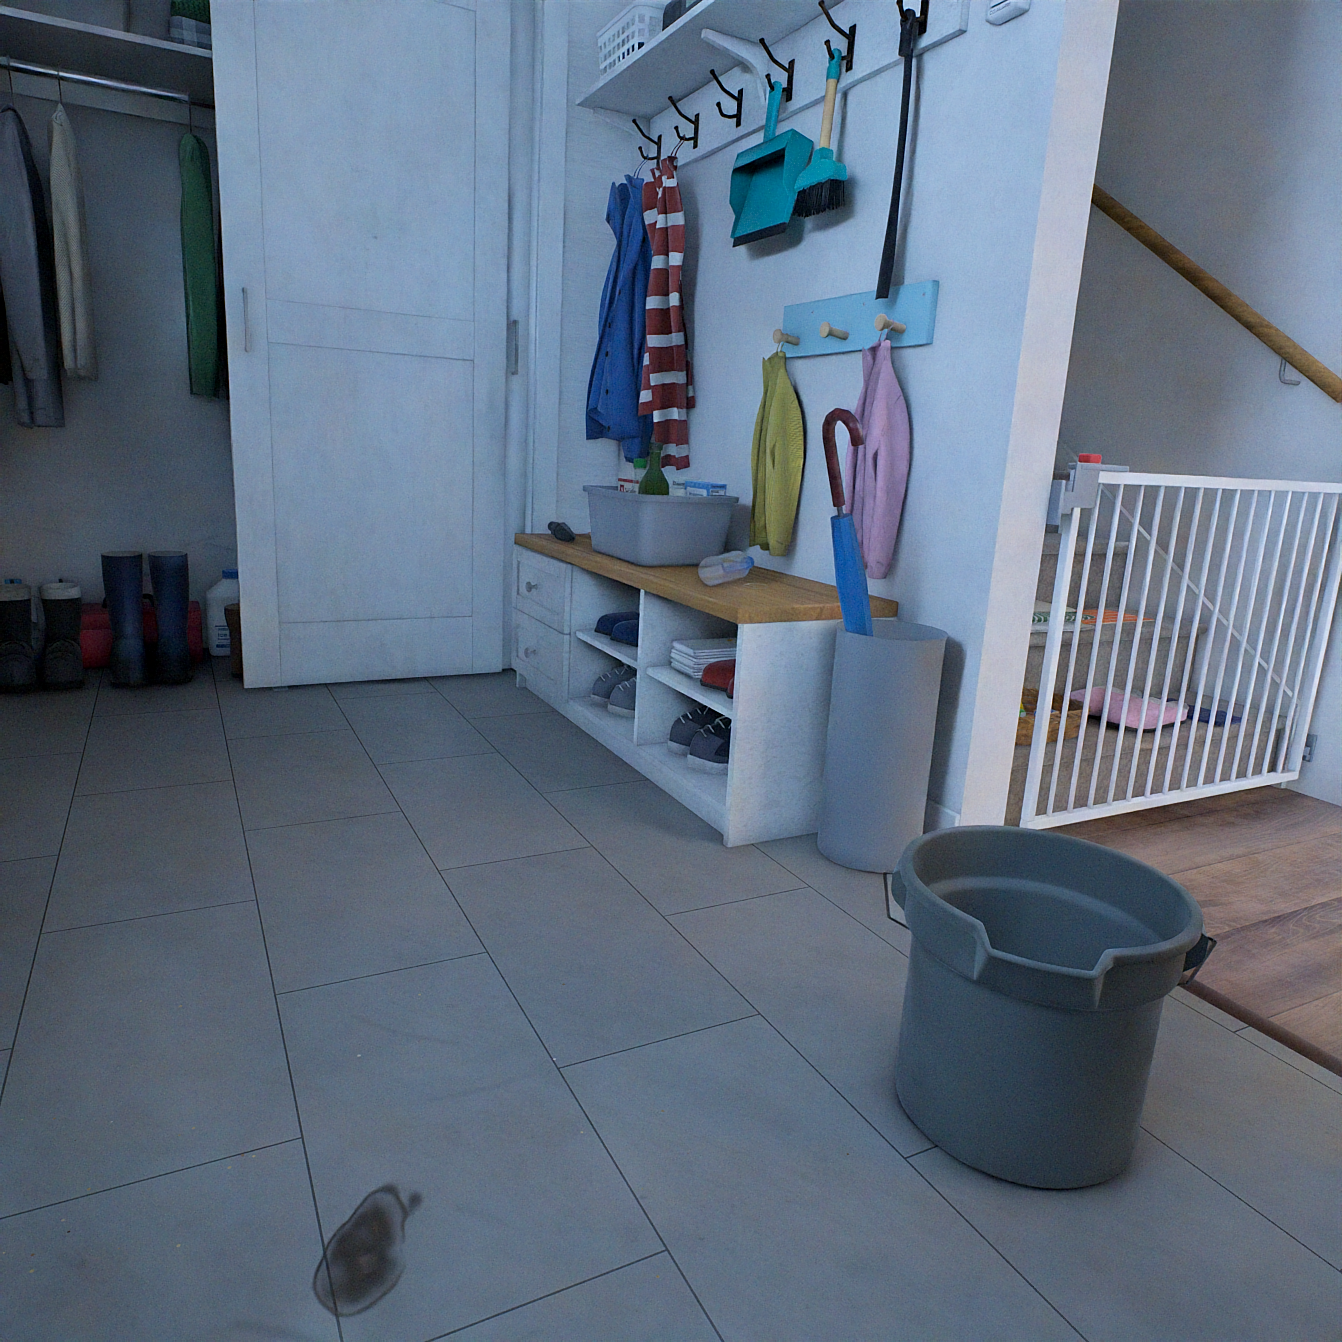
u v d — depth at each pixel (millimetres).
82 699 2605
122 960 1370
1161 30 2583
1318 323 2276
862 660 1719
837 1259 927
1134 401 2718
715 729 2051
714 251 2514
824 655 1870
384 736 2429
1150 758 2167
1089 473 1754
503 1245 923
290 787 2055
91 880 1599
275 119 2480
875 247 1953
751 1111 1128
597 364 2803
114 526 3061
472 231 2765
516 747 2399
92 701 2592
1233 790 2216
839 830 1802
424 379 2796
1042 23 1561
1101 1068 992
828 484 2138
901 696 1709
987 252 1692
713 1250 930
